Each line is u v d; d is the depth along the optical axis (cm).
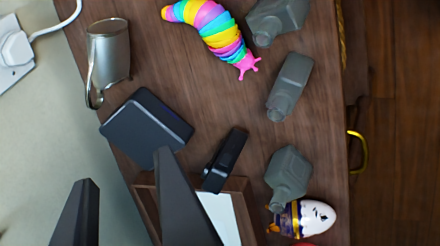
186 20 60.5
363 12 118.4
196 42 66.1
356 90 132.8
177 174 12.7
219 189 66.1
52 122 75.5
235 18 61.9
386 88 149.0
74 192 14.0
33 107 71.4
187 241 10.4
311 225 72.4
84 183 14.3
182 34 66.0
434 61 137.6
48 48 73.9
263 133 72.0
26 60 62.1
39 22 71.5
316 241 82.9
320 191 75.3
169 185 12.4
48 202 74.8
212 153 77.9
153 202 89.4
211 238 10.2
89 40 63.1
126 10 66.6
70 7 69.4
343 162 70.3
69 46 78.6
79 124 81.9
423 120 151.1
